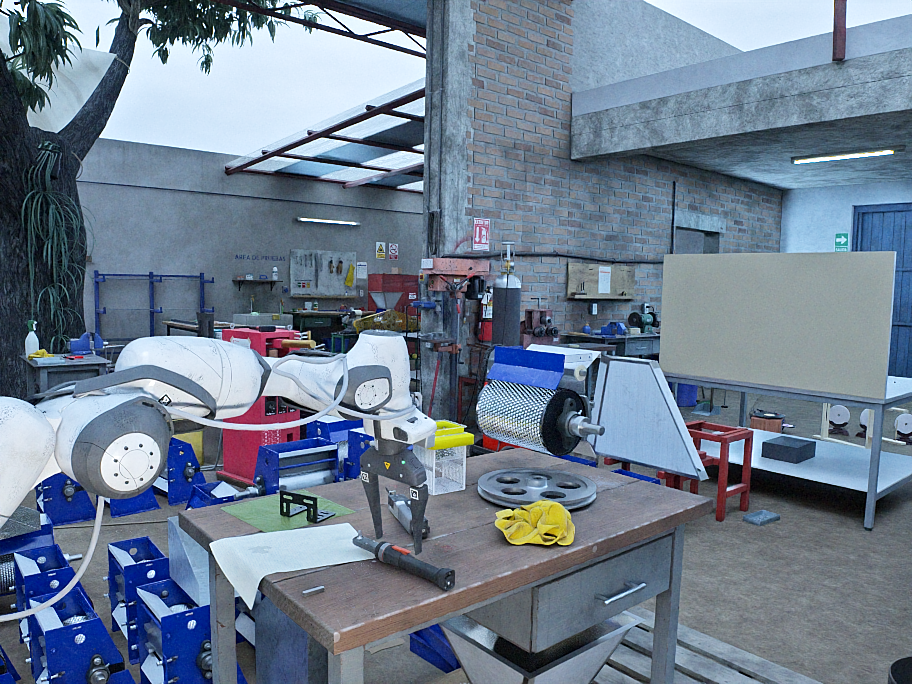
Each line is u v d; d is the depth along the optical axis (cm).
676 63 838.8
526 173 685.1
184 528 152.0
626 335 684.8
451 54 611.9
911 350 931.7
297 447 272.8
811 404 841.1
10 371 590.8
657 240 839.5
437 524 151.1
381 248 1274.4
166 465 420.6
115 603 259.6
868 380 385.5
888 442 573.2
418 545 122.2
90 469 72.5
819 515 417.5
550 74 695.6
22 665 232.7
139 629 222.0
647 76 646.6
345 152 989.9
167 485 418.2
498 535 145.1
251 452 448.8
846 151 744.7
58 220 582.9
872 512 387.2
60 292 622.0
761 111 562.7
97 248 961.8
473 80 630.6
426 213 643.8
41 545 271.6
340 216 1213.3
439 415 640.8
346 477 295.3
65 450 75.0
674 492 178.0
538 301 650.9
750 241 993.6
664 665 175.4
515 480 180.2
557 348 191.0
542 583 141.5
